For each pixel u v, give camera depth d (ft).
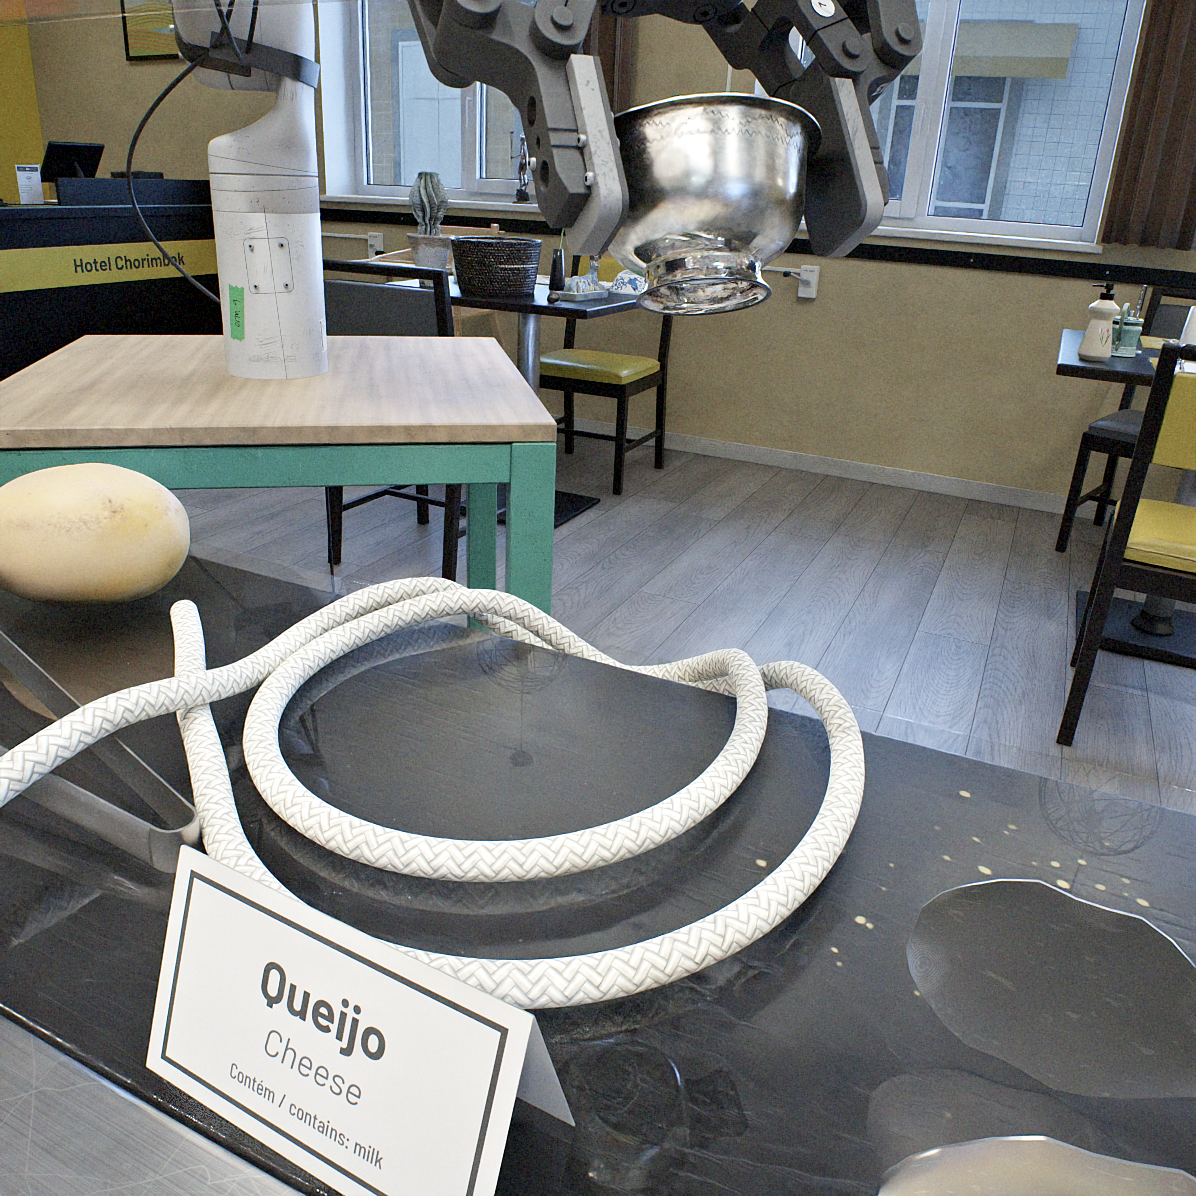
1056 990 0.593
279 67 2.488
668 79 12.236
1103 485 11.181
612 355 12.133
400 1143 0.512
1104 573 6.355
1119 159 10.177
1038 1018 0.606
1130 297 10.854
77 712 0.816
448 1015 0.499
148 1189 0.517
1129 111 9.982
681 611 8.619
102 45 15.960
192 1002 0.581
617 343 13.804
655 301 0.792
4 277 12.142
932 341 11.961
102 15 15.746
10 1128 0.544
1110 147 11.030
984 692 7.449
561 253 9.842
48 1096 0.566
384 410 2.496
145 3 15.244
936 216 12.188
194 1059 0.580
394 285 7.895
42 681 0.933
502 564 9.468
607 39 12.043
